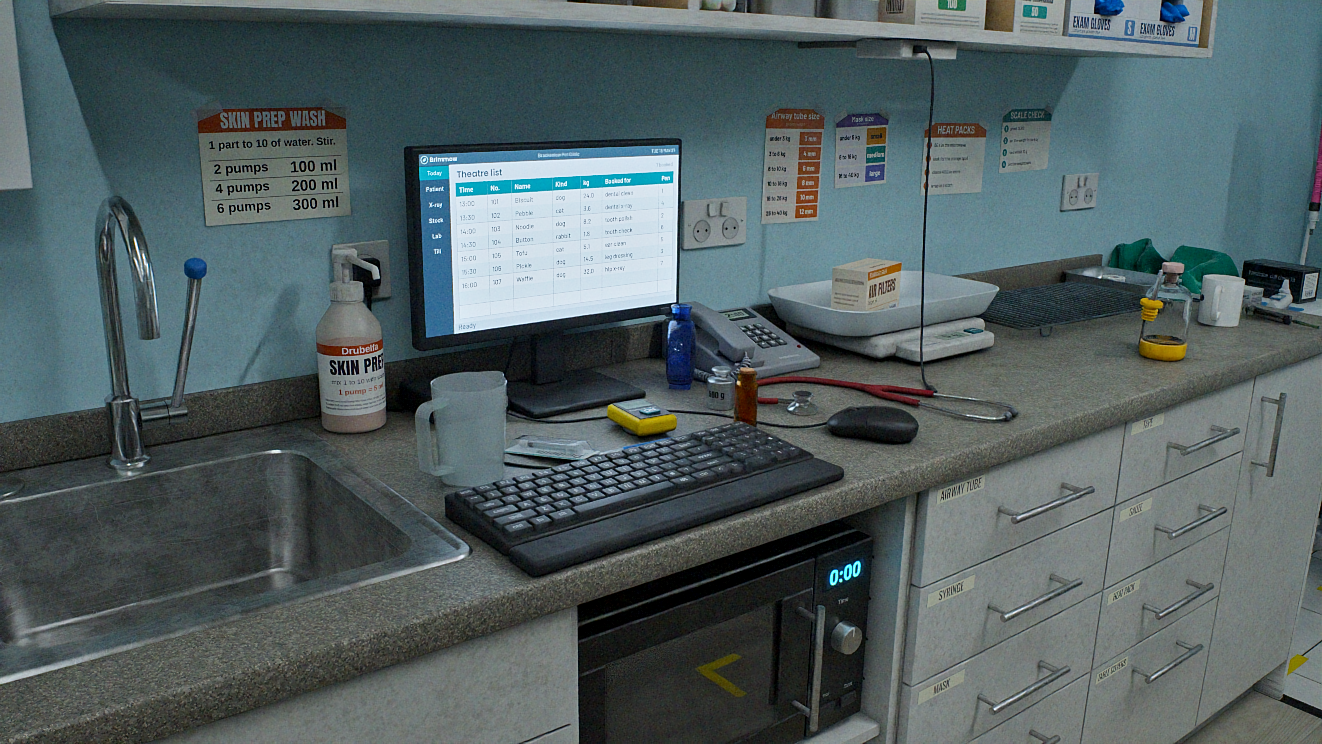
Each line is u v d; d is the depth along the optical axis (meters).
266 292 1.475
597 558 1.103
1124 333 2.130
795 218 2.058
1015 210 2.487
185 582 1.349
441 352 1.661
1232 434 1.899
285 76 1.428
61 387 1.339
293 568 1.418
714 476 1.278
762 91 1.942
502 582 1.047
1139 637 1.942
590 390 1.647
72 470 1.309
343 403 1.452
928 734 1.572
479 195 1.505
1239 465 2.054
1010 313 2.181
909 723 1.534
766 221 2.014
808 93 2.012
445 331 1.518
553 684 1.112
